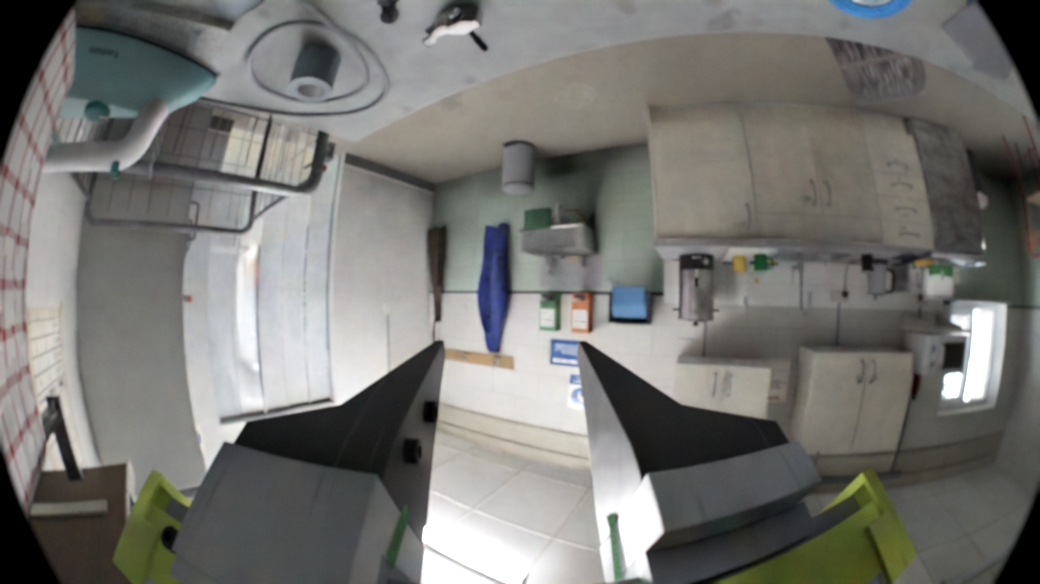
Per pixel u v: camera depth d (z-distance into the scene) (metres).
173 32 0.108
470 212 3.011
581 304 2.376
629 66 1.342
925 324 0.998
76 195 0.208
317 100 0.294
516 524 1.787
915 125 0.761
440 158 2.603
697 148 1.557
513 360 2.791
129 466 0.158
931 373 0.905
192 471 0.589
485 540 1.617
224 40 0.165
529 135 2.214
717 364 1.768
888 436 1.093
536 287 2.686
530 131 2.151
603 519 0.069
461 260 3.063
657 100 1.619
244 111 1.355
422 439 0.076
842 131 1.101
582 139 2.244
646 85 1.487
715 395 1.723
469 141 2.304
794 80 1.082
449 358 3.117
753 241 1.408
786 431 1.741
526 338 2.736
